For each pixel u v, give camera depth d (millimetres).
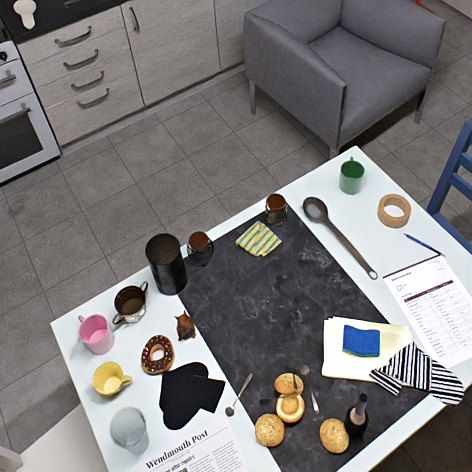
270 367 1569
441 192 2127
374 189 1970
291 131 3163
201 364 1584
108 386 1553
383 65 2796
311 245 1829
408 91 2809
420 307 1665
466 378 1522
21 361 2350
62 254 2694
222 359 1592
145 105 3156
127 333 1660
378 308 1671
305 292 1718
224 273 1777
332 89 2443
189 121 3261
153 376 1571
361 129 2712
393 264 1767
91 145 3173
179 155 3086
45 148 2920
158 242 1689
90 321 1619
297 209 1930
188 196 2890
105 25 2692
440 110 3212
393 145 3051
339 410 1483
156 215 2820
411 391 1506
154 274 1663
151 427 1481
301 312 1674
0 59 2483
